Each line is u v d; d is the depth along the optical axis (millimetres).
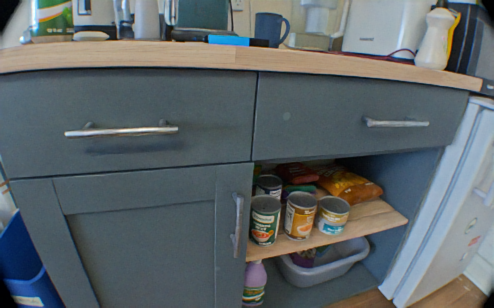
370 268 908
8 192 412
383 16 606
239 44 391
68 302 435
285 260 780
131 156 360
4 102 271
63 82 290
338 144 477
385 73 422
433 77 465
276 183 690
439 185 699
